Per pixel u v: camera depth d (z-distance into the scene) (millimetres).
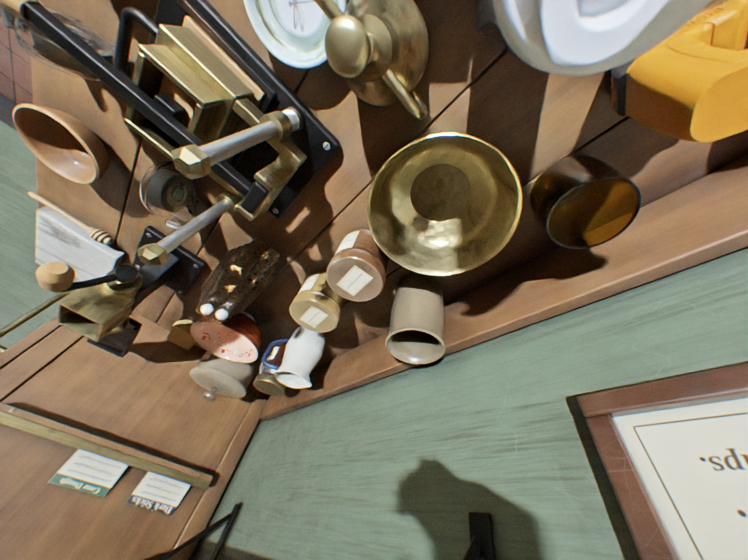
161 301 622
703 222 256
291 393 708
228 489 674
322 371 657
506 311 361
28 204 1152
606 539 193
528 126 283
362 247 363
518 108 274
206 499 638
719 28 183
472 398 343
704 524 163
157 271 469
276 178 279
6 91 1259
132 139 368
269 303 558
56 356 578
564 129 280
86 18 285
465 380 369
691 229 260
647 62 181
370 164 336
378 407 463
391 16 190
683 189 291
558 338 312
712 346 217
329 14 160
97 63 221
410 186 339
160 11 260
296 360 523
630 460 195
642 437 205
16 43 1115
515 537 229
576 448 238
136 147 375
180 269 513
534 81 259
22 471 489
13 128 1237
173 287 556
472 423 322
